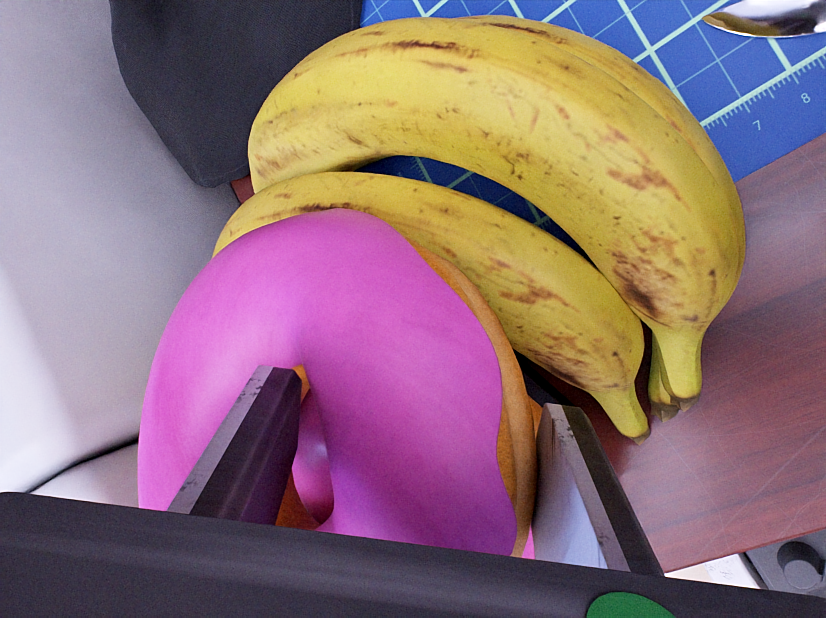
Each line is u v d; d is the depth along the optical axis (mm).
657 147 137
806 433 185
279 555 67
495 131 146
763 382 188
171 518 70
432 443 114
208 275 150
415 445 115
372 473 117
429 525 112
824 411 183
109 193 254
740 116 180
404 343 118
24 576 61
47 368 202
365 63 157
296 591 63
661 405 194
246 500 93
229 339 145
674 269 146
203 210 294
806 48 171
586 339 161
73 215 236
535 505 131
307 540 69
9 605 58
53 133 246
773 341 186
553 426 125
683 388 175
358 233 132
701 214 140
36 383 199
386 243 129
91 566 63
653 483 206
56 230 227
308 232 136
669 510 205
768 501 192
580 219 149
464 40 146
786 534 191
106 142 266
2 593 59
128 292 240
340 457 123
